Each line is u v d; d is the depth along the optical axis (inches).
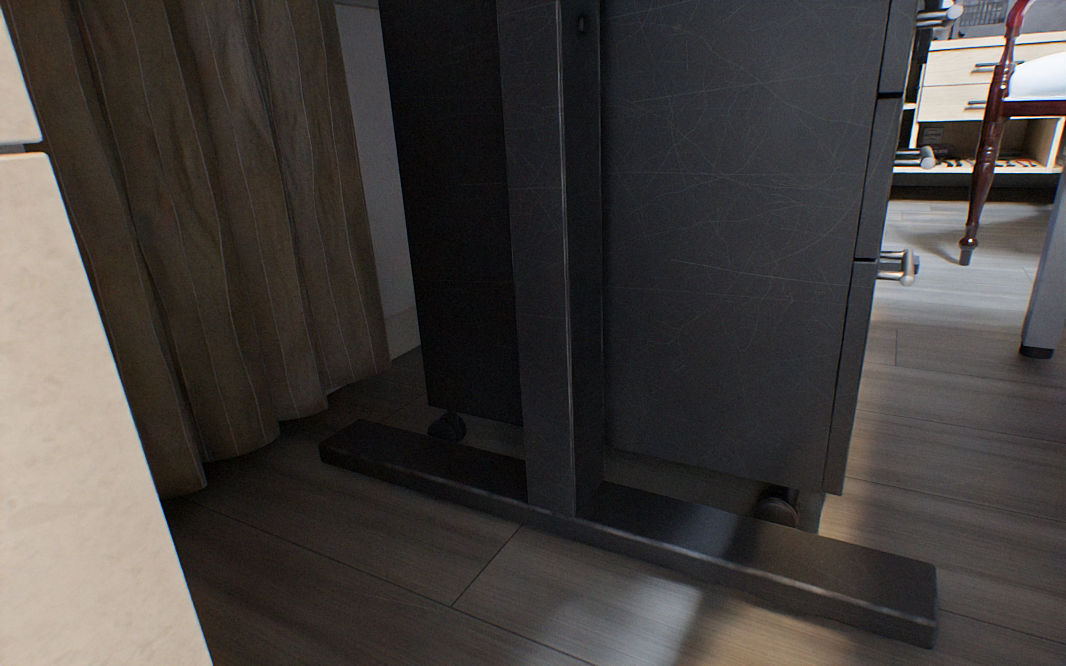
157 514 9.70
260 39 31.27
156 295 27.76
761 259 22.26
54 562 8.50
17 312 7.74
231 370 30.10
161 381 26.55
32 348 7.93
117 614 9.36
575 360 22.99
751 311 23.08
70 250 8.16
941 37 101.42
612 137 23.31
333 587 24.36
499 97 24.95
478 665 20.66
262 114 29.91
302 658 21.26
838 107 19.55
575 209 21.25
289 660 21.21
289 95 32.61
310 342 34.28
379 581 24.55
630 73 22.20
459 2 24.37
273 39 31.50
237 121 29.30
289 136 33.23
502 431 35.27
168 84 25.70
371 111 41.52
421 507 28.96
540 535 26.69
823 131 19.97
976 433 32.64
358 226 36.88
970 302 51.61
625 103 22.65
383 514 28.60
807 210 20.99
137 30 24.54
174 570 10.08
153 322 25.85
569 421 23.43
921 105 85.39
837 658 20.27
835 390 22.70
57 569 8.54
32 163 7.67
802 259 21.60
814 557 22.33
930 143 103.78
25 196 7.65
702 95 21.32
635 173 23.37
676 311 24.49
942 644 20.58
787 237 21.59
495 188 26.49
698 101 21.45
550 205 20.68
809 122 20.07
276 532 27.74
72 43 22.10
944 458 30.64
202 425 30.28
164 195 26.58
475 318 29.46
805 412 23.42
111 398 8.86
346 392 41.18
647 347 25.64
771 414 24.09
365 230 37.37
